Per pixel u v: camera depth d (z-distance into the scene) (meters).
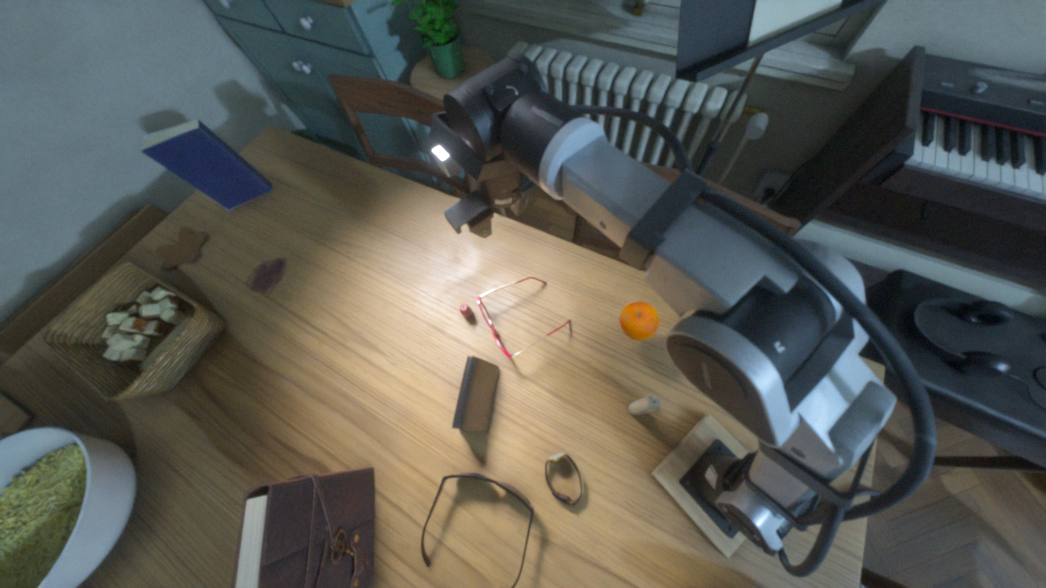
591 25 1.036
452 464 0.510
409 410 0.549
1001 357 0.670
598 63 1.098
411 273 0.660
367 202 0.747
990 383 0.715
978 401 0.703
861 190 1.051
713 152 0.797
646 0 0.989
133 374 0.602
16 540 0.456
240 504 0.509
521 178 0.344
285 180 0.797
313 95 1.420
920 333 0.744
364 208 0.741
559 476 0.492
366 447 0.530
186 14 1.218
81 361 0.569
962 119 0.730
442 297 0.632
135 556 0.490
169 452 0.550
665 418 0.514
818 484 0.195
